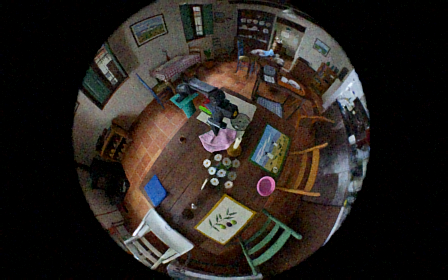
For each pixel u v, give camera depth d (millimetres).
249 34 1967
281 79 861
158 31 674
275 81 903
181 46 1376
